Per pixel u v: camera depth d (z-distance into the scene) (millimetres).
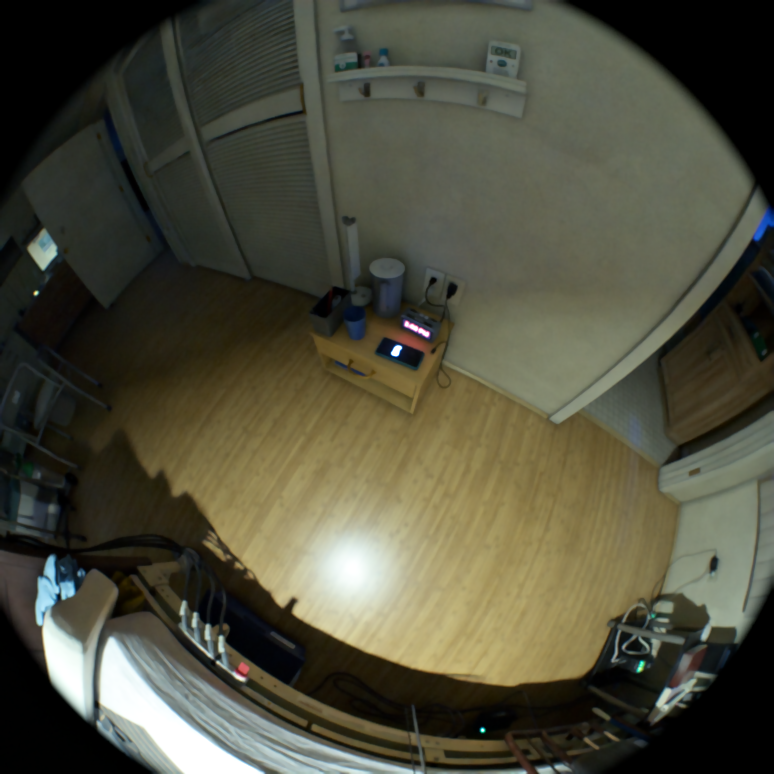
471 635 626
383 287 714
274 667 476
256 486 888
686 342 807
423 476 913
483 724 354
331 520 842
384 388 1027
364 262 873
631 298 410
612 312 483
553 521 805
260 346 1188
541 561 736
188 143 540
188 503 835
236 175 747
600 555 703
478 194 467
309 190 733
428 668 567
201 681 190
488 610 669
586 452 926
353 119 395
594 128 165
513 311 712
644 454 887
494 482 894
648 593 530
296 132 510
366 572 758
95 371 1180
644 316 411
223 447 955
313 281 1220
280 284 1407
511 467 917
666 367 1011
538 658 526
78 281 1336
